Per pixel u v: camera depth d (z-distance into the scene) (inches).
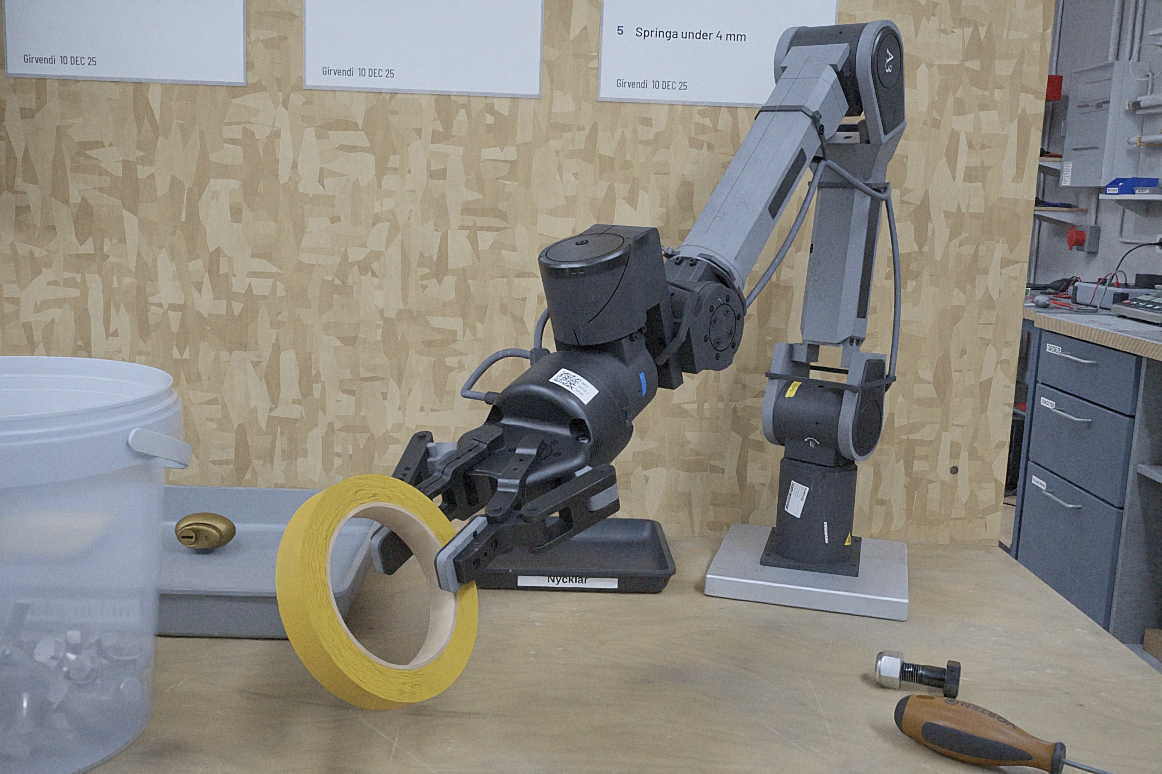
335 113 38.93
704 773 24.57
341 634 19.20
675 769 24.70
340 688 19.26
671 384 28.50
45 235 39.37
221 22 38.26
